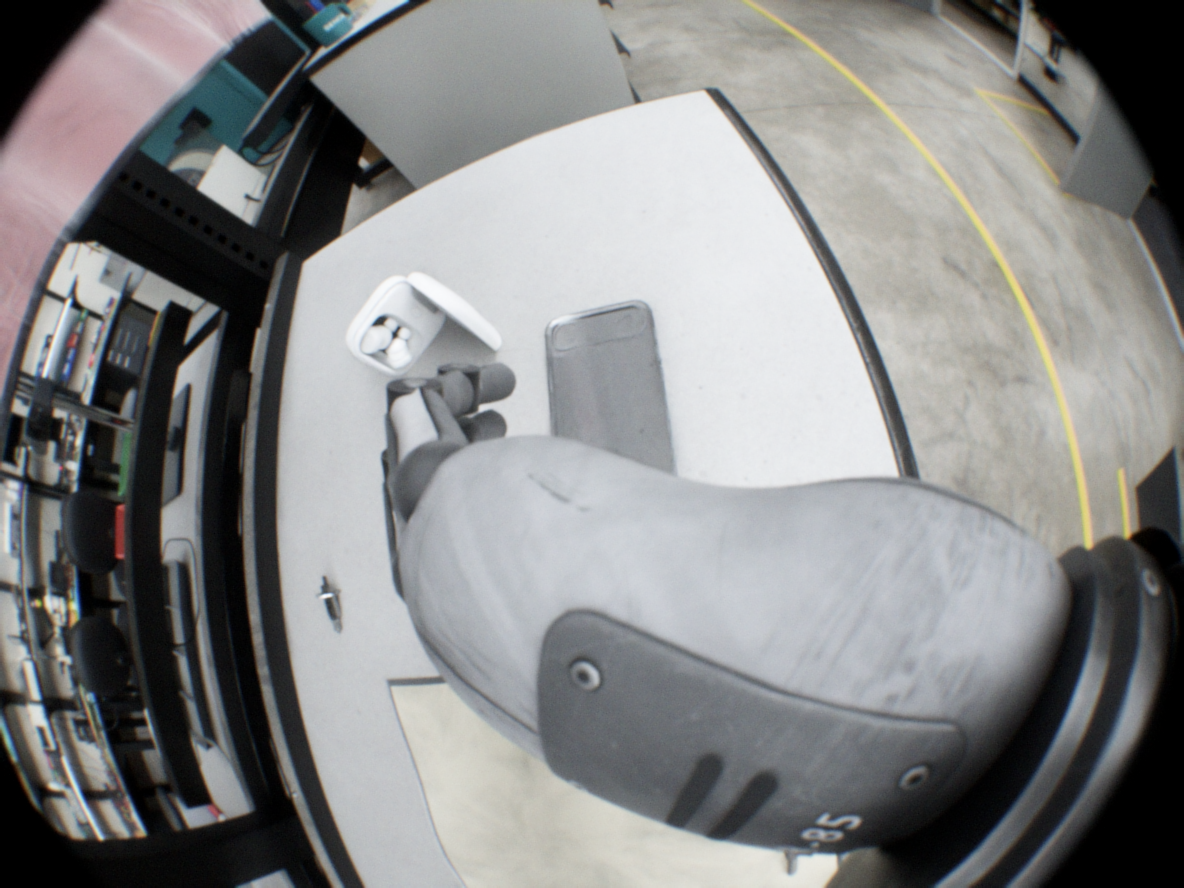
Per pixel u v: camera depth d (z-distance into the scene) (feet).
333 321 1.336
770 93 3.860
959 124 2.834
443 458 0.184
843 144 3.413
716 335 0.890
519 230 1.136
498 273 1.121
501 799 0.804
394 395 0.281
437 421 0.221
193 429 1.650
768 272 0.877
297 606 1.132
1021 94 2.166
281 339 1.384
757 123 3.820
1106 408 1.762
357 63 1.800
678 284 0.943
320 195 2.471
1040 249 2.308
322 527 1.149
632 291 0.977
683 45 4.548
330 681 1.036
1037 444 2.226
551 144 1.194
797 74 3.799
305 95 2.338
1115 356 1.677
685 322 0.919
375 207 5.643
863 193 3.251
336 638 1.055
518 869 0.736
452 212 1.255
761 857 0.580
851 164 3.345
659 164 1.039
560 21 1.832
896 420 0.725
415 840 0.841
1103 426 1.777
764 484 0.796
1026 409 2.326
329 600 1.048
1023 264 2.428
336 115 2.624
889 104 3.266
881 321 3.019
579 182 1.111
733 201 0.942
